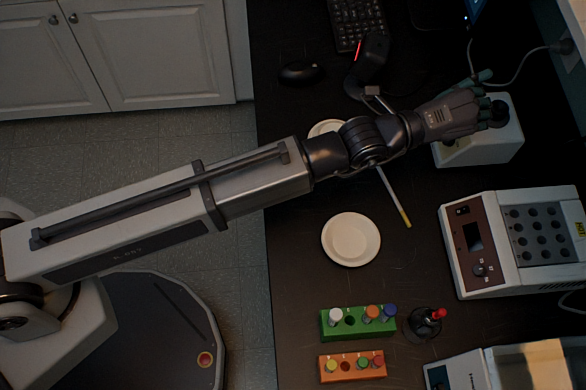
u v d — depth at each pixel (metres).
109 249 0.781
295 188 0.827
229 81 1.983
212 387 1.530
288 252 1.021
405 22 1.272
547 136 1.131
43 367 0.888
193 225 0.801
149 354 1.568
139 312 1.621
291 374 0.925
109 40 1.733
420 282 0.997
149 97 2.042
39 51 1.746
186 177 0.802
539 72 1.139
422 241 1.033
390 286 0.994
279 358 0.937
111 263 0.826
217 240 1.991
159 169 2.119
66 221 0.762
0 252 0.784
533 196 0.978
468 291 0.948
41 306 0.836
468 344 0.949
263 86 1.189
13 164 2.125
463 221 0.990
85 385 1.530
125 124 2.209
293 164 0.801
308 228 1.043
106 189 2.080
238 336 1.841
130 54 1.804
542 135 1.139
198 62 1.872
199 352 1.572
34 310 0.803
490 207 0.968
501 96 1.053
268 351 1.820
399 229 1.043
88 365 1.554
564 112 1.059
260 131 1.138
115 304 1.631
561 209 0.967
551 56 1.116
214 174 0.768
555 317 0.971
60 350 0.900
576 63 1.025
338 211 1.059
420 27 1.250
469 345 0.949
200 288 1.912
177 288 1.654
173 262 1.954
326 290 0.989
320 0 1.301
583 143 1.026
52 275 0.793
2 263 0.777
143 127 2.204
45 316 0.842
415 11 1.272
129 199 0.765
